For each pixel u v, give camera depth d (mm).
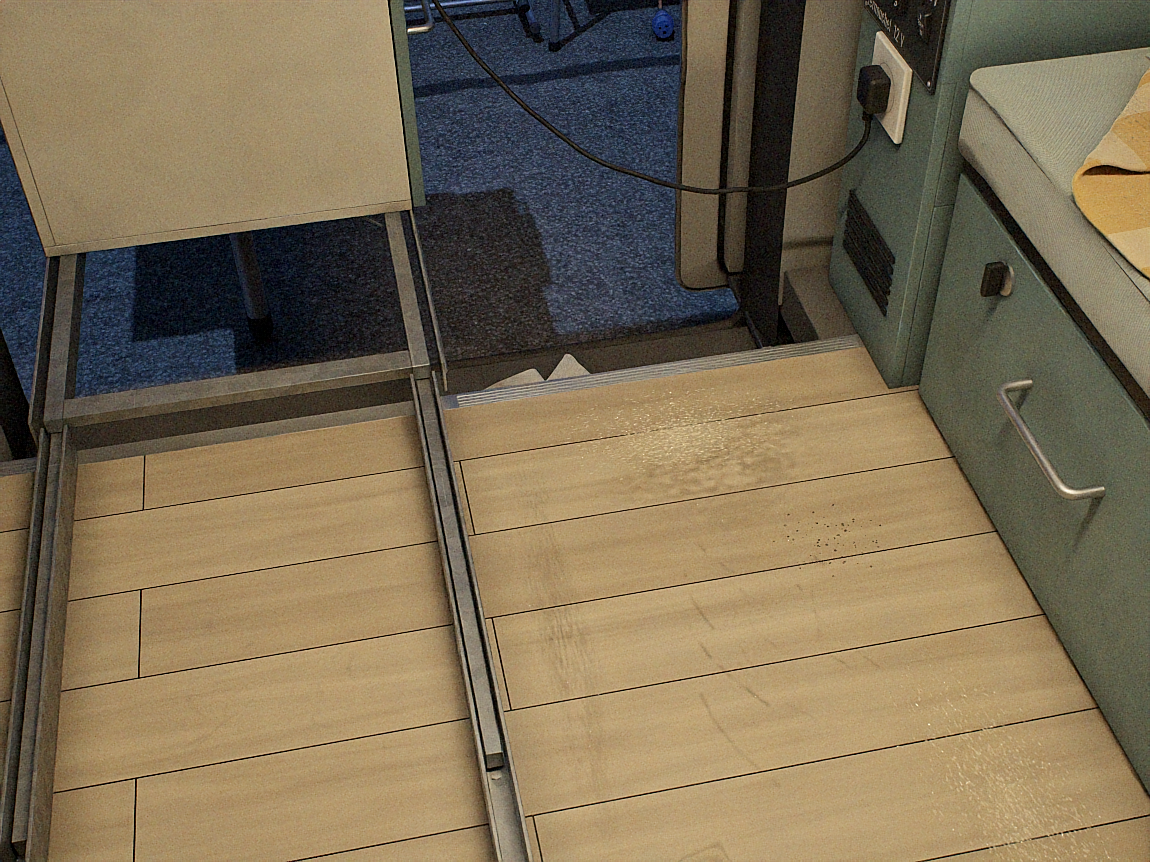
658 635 1342
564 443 1536
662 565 1406
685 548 1422
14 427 1724
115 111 1603
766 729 1262
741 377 1610
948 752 1241
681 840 1184
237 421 1780
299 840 1191
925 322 1531
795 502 1465
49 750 1236
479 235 2780
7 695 1306
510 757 1189
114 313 2622
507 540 1434
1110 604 1209
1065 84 1264
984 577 1386
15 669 1266
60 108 1587
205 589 1395
